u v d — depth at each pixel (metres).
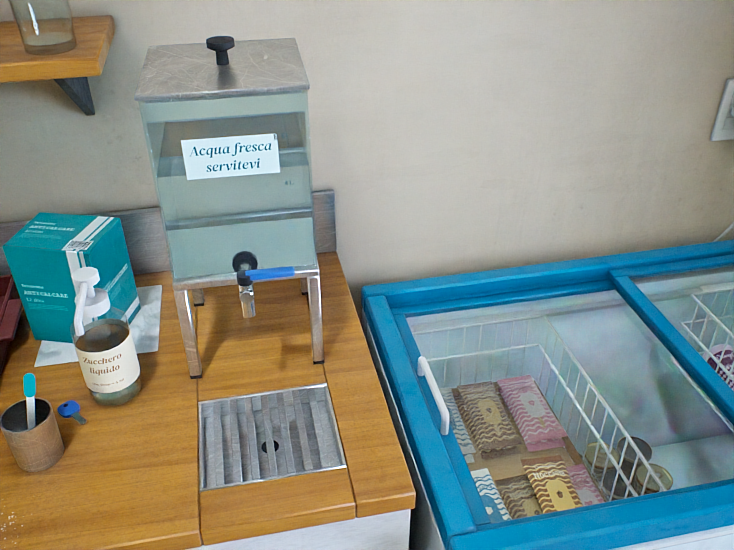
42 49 0.867
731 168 1.386
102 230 1.019
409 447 1.039
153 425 0.933
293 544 0.864
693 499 0.900
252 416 0.946
